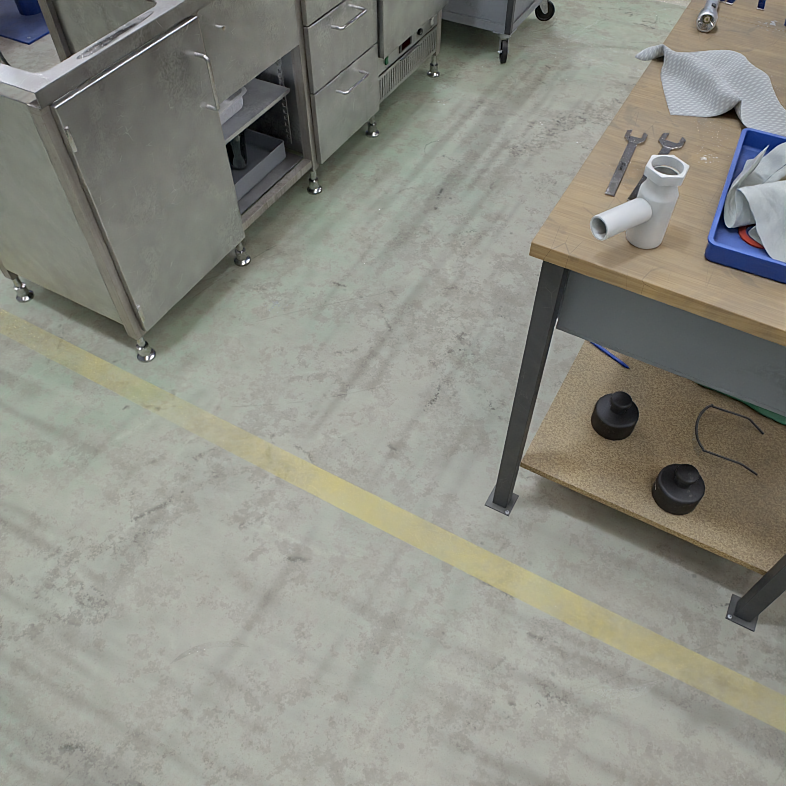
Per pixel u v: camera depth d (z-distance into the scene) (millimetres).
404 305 2331
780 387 1201
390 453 1978
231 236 2288
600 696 1574
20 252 2093
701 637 1651
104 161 1704
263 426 2038
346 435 2016
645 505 1667
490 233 2550
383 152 2866
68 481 1931
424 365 2173
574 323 1340
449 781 1472
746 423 1809
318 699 1577
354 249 2504
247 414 2065
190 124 1917
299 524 1846
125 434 2025
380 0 2501
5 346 2239
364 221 2598
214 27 1881
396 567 1770
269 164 2509
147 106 1756
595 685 1589
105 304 2047
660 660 1620
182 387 2129
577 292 1282
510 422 1581
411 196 2687
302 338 2246
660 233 1124
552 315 1284
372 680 1602
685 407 1842
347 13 2368
